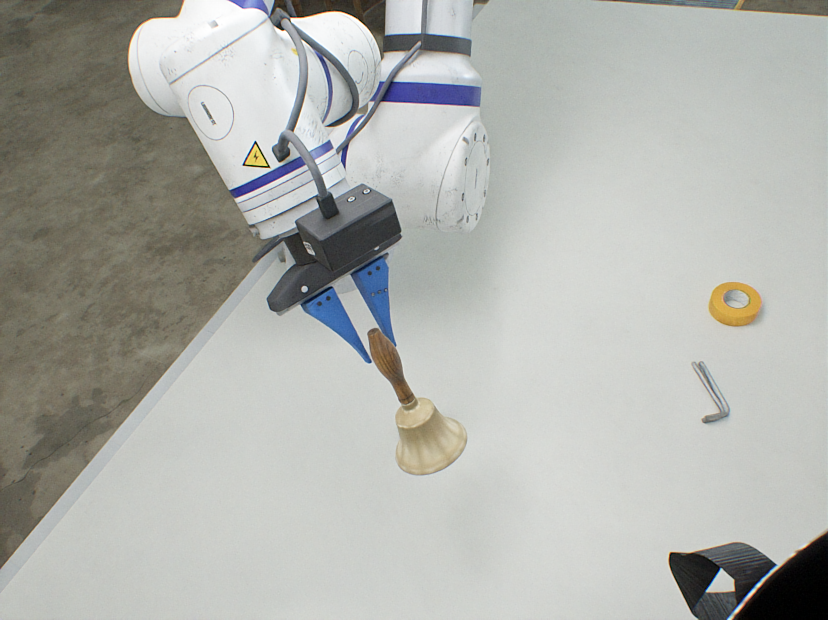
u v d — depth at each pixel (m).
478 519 0.808
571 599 0.732
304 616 0.773
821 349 0.866
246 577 0.816
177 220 2.780
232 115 0.503
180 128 3.239
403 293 1.063
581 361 0.922
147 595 0.825
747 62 1.275
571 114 1.274
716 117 1.191
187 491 0.907
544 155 1.213
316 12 3.756
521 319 0.987
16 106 3.712
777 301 0.924
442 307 1.030
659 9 1.450
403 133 0.841
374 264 0.602
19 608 0.845
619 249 1.038
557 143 1.227
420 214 0.882
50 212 2.991
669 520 0.765
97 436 2.140
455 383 0.937
